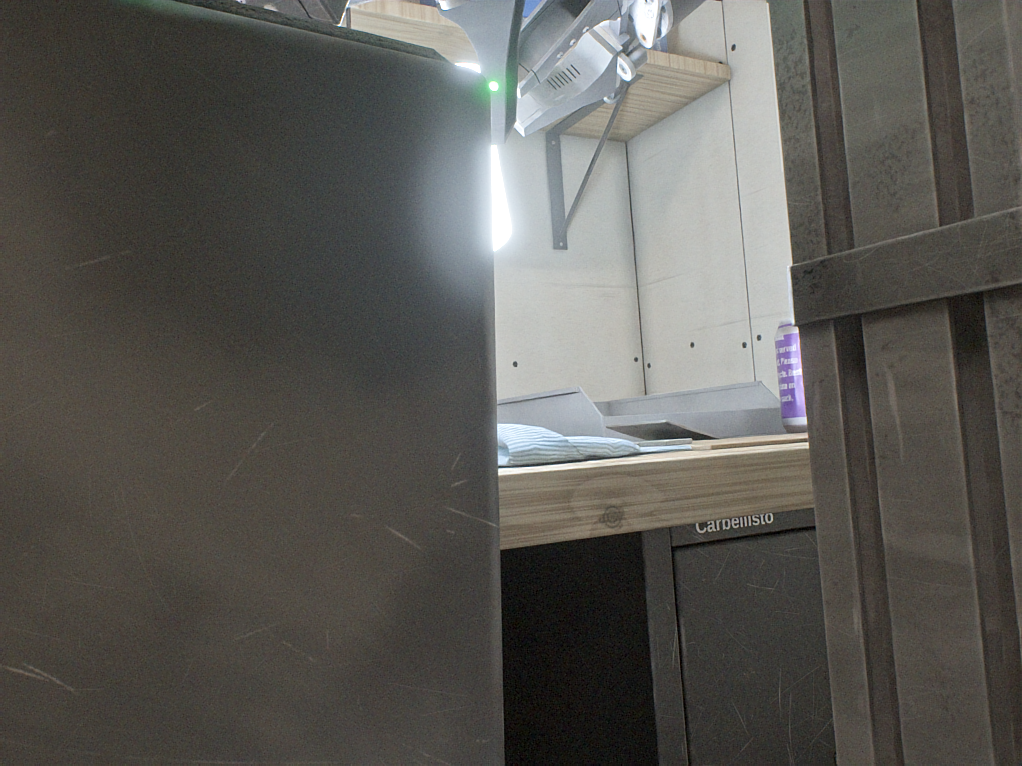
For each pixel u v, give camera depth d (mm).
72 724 205
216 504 224
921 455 199
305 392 238
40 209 202
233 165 227
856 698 215
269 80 233
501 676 277
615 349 1312
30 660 200
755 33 1100
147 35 215
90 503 207
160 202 217
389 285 253
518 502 394
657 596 518
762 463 467
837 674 219
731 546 549
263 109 232
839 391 217
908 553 203
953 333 194
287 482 235
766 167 1091
